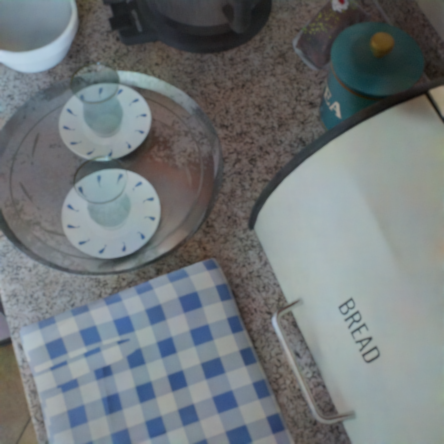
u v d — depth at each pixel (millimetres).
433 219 552
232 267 708
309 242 618
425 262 544
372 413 568
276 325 621
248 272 706
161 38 832
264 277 703
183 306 661
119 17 827
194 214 732
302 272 631
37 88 812
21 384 1535
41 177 750
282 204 647
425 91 598
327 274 601
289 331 677
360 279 574
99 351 645
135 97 788
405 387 539
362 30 715
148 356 653
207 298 667
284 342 614
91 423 624
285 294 681
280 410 637
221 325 666
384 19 873
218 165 754
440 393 519
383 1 868
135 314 654
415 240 552
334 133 604
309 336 647
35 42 833
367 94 685
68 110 778
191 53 841
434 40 793
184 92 813
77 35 851
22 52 747
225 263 710
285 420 636
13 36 834
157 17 828
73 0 785
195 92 813
